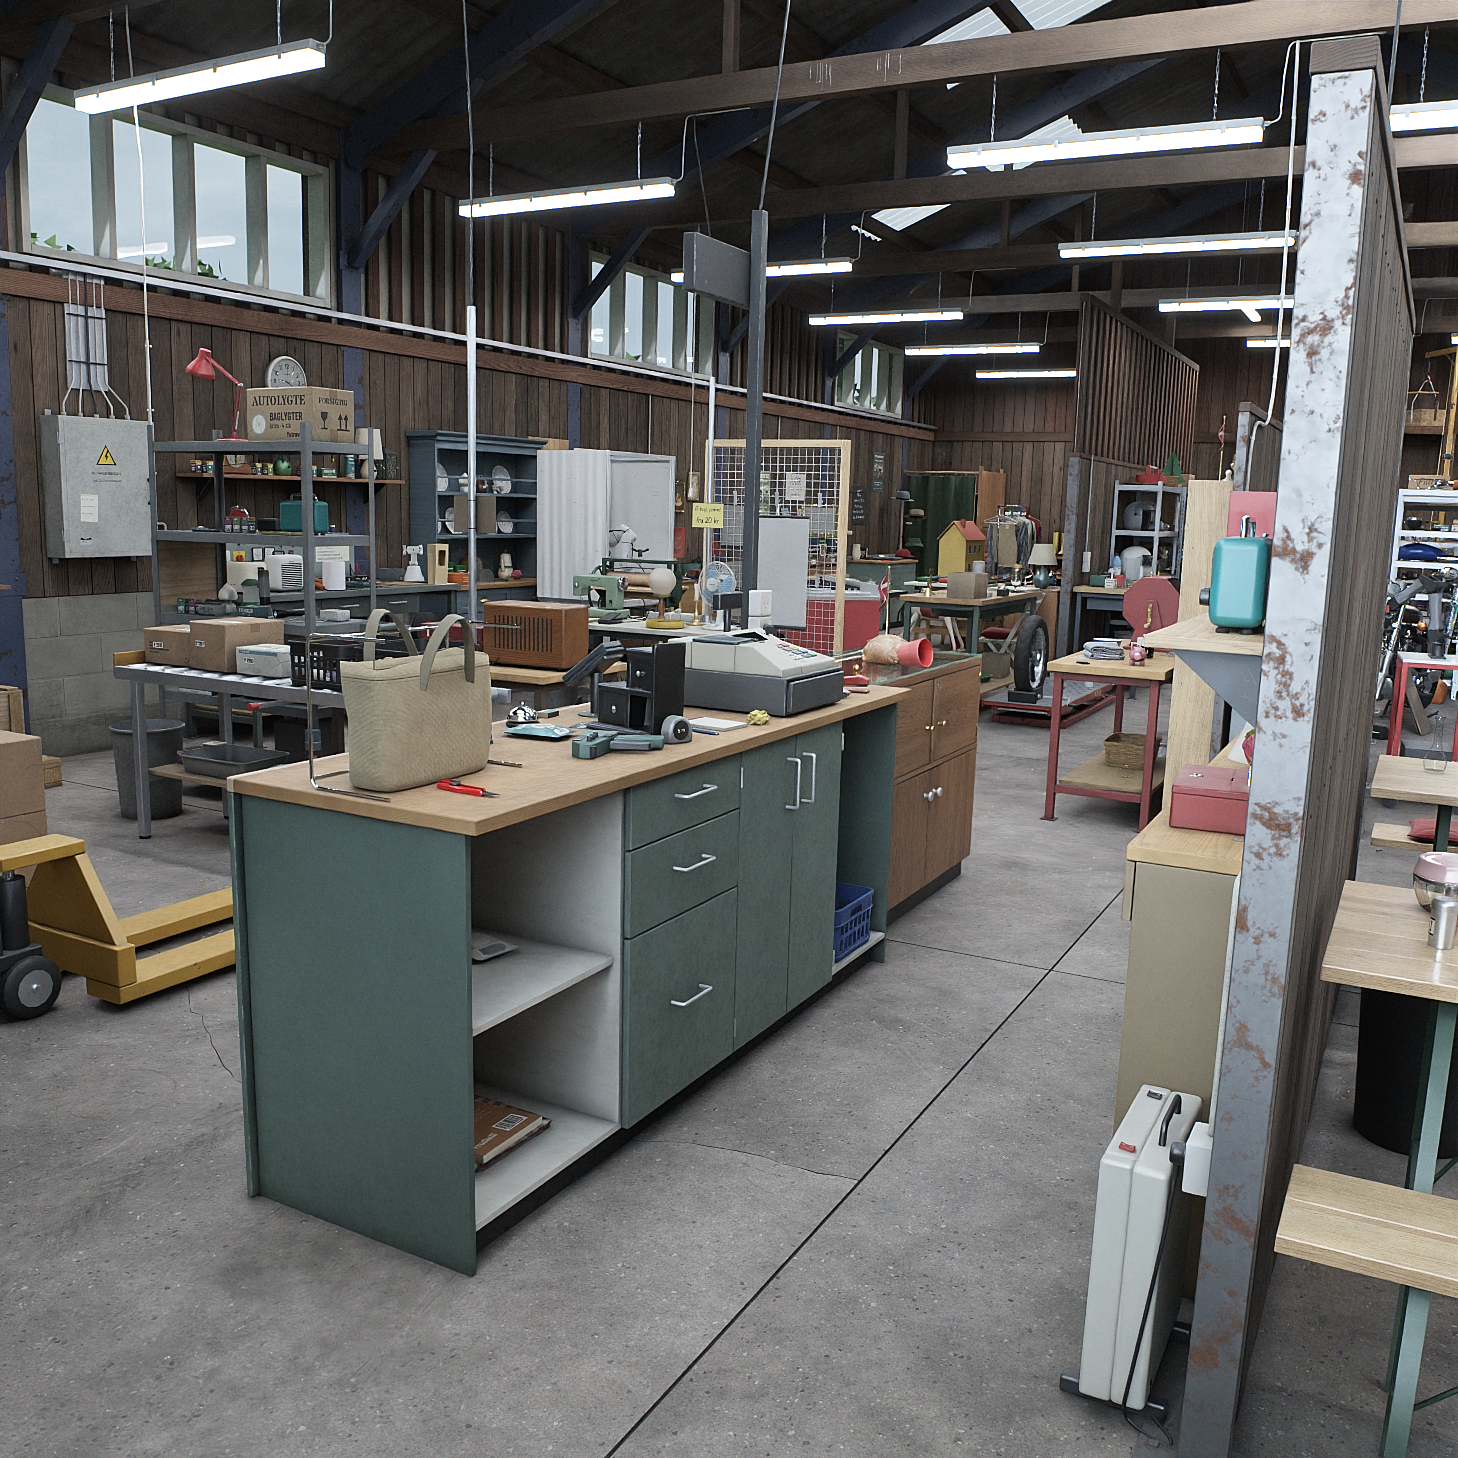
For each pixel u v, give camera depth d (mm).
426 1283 2480
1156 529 11754
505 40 7866
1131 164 8708
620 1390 2193
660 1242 2648
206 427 7883
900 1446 2076
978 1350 2325
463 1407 2137
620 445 11839
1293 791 1801
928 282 16186
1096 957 4442
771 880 3457
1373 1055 3114
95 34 6893
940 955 4425
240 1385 2168
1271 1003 1855
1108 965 4366
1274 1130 2048
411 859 2421
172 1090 3250
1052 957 4432
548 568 9702
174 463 7711
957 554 14438
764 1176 2925
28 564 6964
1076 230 13916
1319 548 1742
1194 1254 2474
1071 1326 2400
